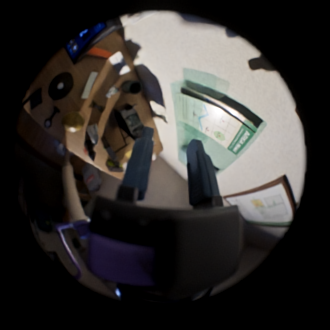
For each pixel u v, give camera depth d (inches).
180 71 6.63
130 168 2.45
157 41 4.06
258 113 3.64
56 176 32.68
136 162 2.60
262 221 6.85
